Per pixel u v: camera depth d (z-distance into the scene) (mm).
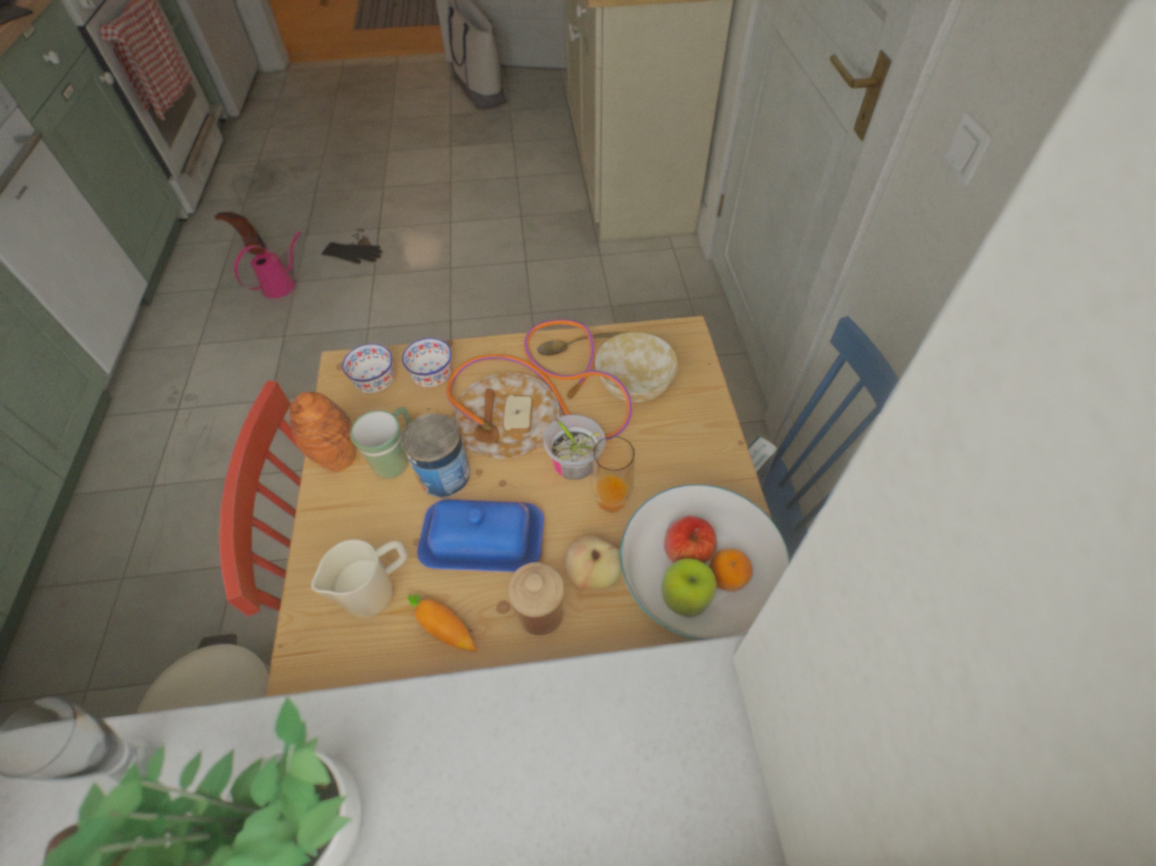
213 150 2872
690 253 2540
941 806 332
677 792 640
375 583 857
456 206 2739
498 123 3144
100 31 2131
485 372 1188
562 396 1152
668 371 1147
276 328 2307
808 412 1262
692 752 661
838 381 1555
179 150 2561
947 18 1019
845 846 461
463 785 645
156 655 1615
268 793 457
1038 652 252
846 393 1521
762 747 642
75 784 648
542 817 628
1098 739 228
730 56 2058
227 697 1186
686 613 872
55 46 1956
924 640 332
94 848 392
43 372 1781
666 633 895
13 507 1634
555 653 880
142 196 2339
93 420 2019
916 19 1087
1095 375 213
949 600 307
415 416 1128
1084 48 803
